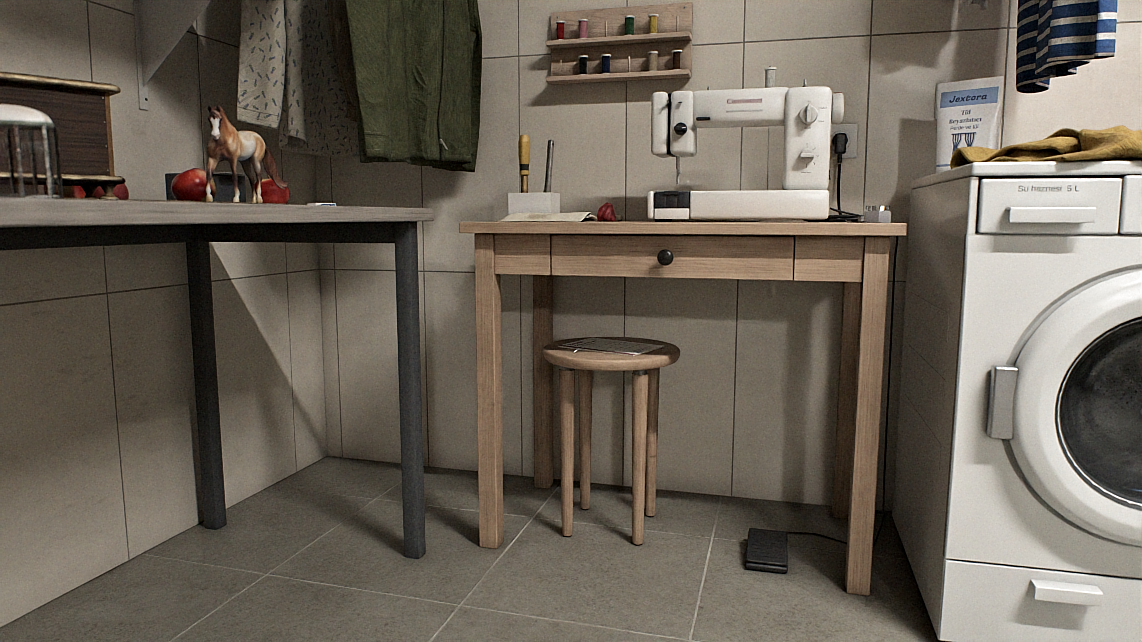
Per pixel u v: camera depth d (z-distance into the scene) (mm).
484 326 1645
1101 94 1675
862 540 1476
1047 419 1168
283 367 2141
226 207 1004
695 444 2035
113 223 832
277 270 2101
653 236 1526
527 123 2057
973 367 1224
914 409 1596
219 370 1892
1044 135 1717
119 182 1216
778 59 1858
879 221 1400
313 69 1789
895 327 1858
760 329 1950
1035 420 1171
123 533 1619
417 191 2172
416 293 1600
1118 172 1132
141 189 1637
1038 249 1177
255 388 2027
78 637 1330
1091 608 1217
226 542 1733
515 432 2178
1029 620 1246
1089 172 1143
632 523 1724
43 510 1434
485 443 1679
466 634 1353
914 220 1681
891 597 1479
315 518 1876
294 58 1677
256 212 1063
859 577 1486
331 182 2248
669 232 1483
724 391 1996
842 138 1797
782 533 1670
